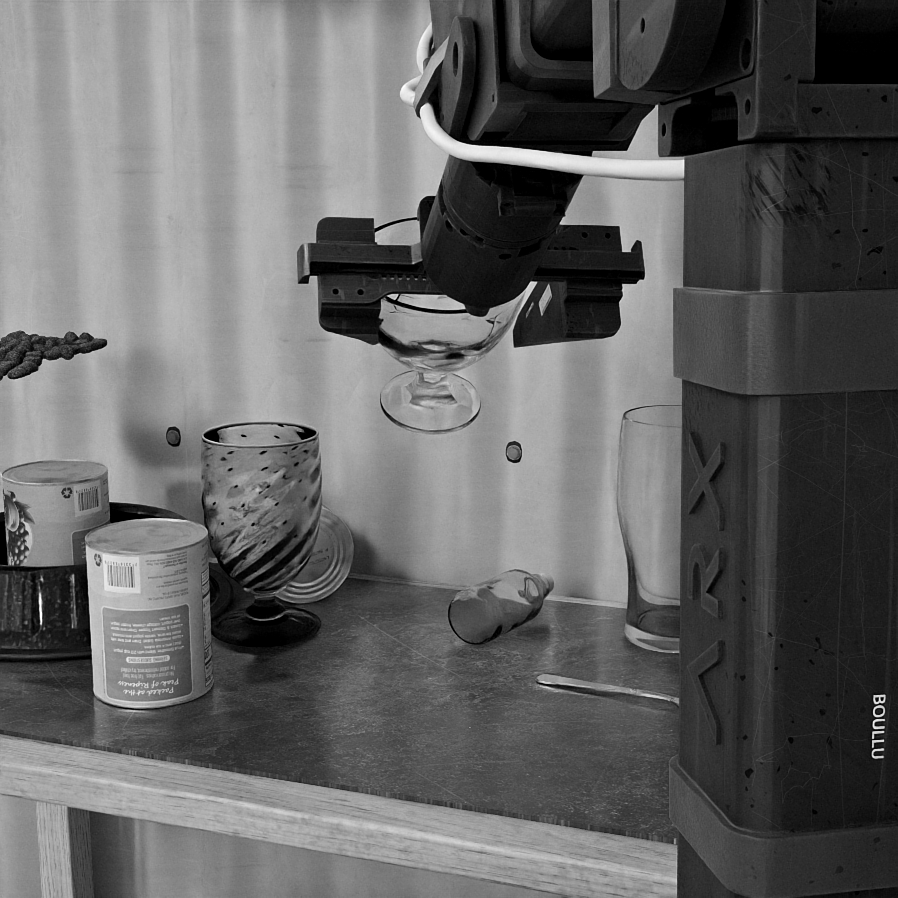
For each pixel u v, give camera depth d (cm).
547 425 109.1
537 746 82.7
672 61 27.9
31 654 95.4
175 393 121.1
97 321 122.0
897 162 27.9
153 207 117.8
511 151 51.4
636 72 29.3
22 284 123.6
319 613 105.3
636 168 44.4
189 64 112.4
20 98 118.5
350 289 67.9
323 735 84.2
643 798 76.3
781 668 28.9
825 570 28.8
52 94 118.0
